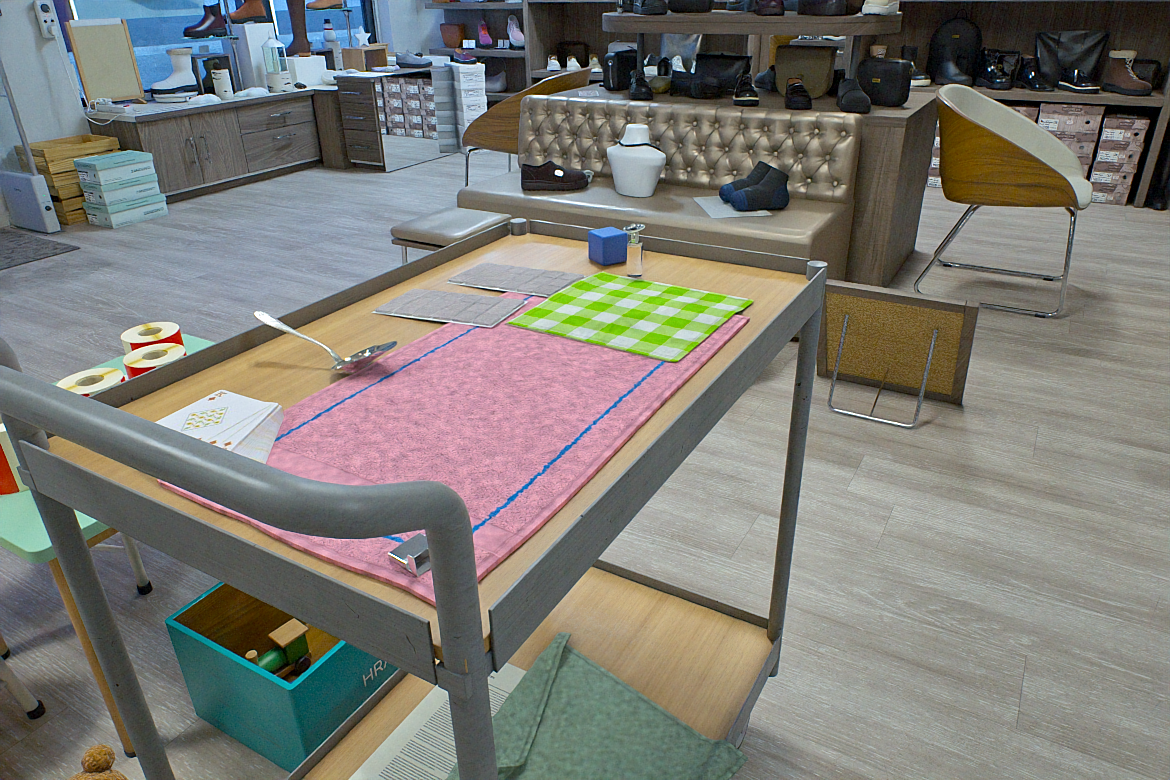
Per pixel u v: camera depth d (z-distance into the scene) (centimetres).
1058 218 414.6
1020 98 437.2
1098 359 264.9
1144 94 412.1
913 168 322.3
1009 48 469.9
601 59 599.5
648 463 63.0
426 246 278.2
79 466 61.6
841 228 292.4
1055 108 431.6
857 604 164.5
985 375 256.0
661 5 325.3
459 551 42.9
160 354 145.0
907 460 212.5
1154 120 433.9
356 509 35.8
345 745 112.5
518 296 97.1
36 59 434.4
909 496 197.9
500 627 48.1
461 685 46.8
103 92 469.2
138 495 58.1
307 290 338.2
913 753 132.9
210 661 129.3
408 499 38.3
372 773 108.4
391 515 37.1
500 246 117.0
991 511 191.8
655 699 118.7
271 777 131.1
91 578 73.6
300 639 147.7
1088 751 132.6
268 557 52.1
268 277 354.0
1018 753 132.5
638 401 72.7
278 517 35.2
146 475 64.0
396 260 372.2
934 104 332.7
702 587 169.9
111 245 402.4
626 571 142.2
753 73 504.9
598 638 129.9
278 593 53.4
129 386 75.1
